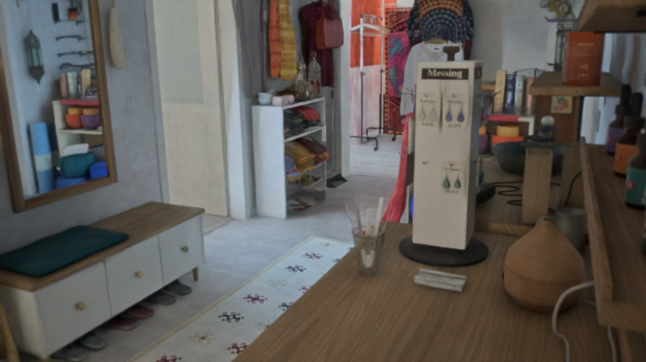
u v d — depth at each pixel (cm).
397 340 79.4
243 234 387.8
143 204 312.5
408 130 352.5
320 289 96.6
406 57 771.5
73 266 223.8
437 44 466.4
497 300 91.2
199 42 400.6
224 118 410.3
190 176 433.3
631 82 111.8
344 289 96.4
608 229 46.8
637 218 49.5
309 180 451.6
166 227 274.6
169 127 430.7
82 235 249.6
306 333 81.8
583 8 60.8
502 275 92.2
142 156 311.7
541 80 135.2
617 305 33.5
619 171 64.2
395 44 773.2
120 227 272.5
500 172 173.8
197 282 309.1
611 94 109.6
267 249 358.3
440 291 95.0
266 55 430.7
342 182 530.7
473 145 104.7
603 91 110.1
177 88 420.6
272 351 77.0
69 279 222.5
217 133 412.4
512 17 466.2
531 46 465.2
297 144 450.7
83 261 229.0
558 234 86.1
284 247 361.4
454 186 102.4
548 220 88.2
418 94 101.5
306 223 409.8
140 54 303.1
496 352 75.7
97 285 236.9
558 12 362.3
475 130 105.5
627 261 39.8
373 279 100.4
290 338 80.4
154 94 313.7
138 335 252.3
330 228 397.7
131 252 254.8
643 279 36.7
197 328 257.2
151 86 312.7
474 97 100.8
